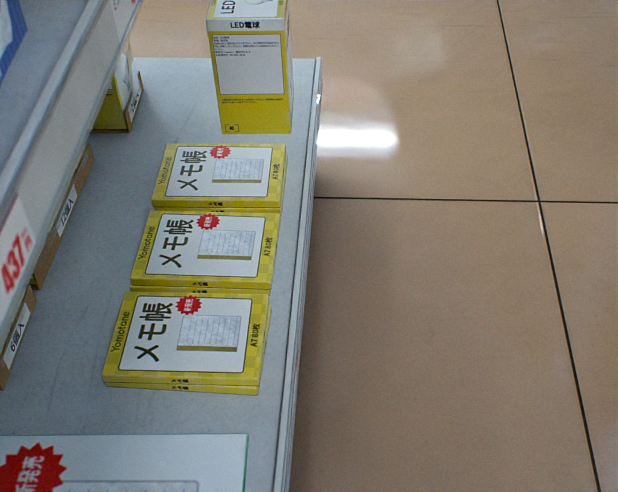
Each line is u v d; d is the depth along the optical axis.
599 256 0.811
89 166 0.695
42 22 0.336
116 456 0.496
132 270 0.588
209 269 0.586
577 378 0.708
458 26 1.129
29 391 0.536
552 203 0.868
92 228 0.645
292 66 0.742
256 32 0.650
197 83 0.786
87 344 0.563
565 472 0.645
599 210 0.858
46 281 0.606
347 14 1.161
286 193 0.668
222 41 0.657
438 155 0.930
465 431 0.674
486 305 0.770
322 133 0.966
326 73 1.056
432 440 0.669
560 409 0.686
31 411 0.525
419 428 0.677
